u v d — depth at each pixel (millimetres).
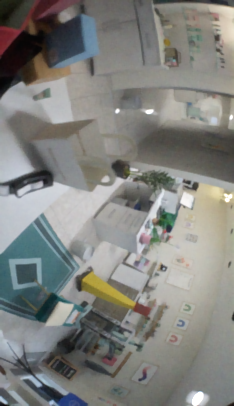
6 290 1116
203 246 4289
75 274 2215
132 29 795
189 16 534
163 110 3980
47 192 592
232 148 2549
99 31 902
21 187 439
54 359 1829
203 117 8883
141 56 1001
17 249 1222
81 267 2330
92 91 1504
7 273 1130
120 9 621
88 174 577
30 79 319
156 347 2334
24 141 435
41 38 184
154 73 1307
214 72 956
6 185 384
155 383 1529
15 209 474
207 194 6113
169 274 3815
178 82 1258
